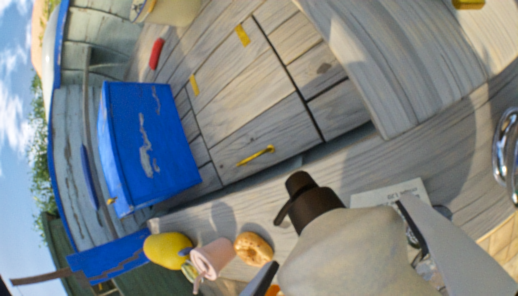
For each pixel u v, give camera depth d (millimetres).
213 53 569
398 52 85
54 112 808
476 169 118
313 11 110
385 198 181
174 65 714
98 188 687
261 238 317
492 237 351
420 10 68
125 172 455
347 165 226
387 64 90
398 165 187
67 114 920
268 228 312
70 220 683
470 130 124
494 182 95
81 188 863
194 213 447
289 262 57
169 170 584
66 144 859
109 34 905
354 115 361
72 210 731
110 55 1055
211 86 588
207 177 655
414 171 175
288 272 55
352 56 102
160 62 790
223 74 552
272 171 571
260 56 479
